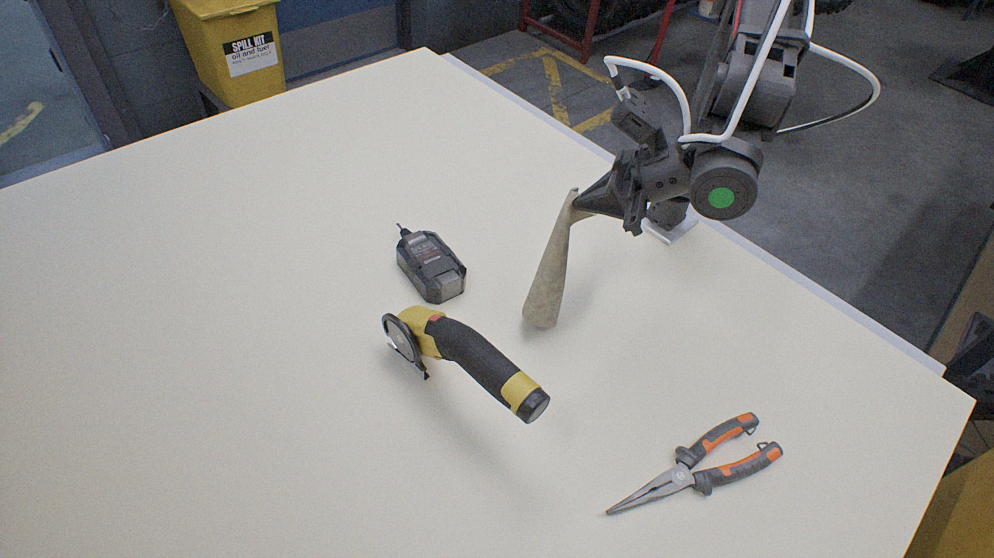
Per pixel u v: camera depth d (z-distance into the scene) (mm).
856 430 712
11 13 3105
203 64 2058
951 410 746
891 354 804
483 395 701
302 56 2770
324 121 1076
